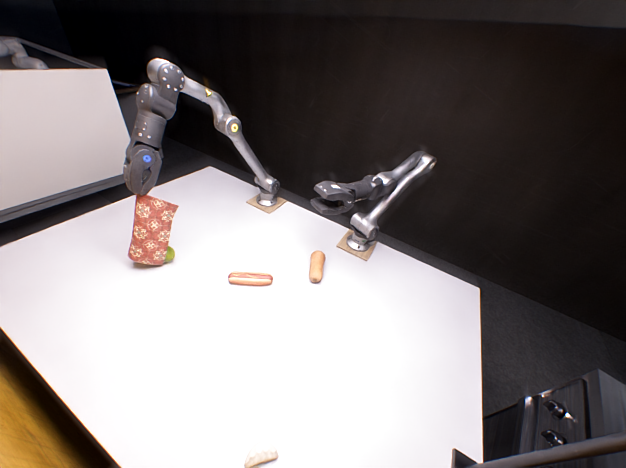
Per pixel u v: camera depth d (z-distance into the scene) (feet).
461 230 7.344
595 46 4.371
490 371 5.383
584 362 5.920
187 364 1.955
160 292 2.411
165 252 2.574
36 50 11.756
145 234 2.344
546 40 4.634
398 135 6.876
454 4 5.011
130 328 2.100
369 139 7.343
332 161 8.359
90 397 1.693
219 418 1.721
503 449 3.256
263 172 3.414
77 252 2.621
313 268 2.788
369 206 8.533
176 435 1.614
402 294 2.879
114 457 1.487
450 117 6.050
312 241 3.368
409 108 6.399
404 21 5.551
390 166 7.442
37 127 3.539
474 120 5.839
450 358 2.344
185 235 3.077
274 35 7.170
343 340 2.322
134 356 1.938
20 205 3.759
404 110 6.481
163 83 1.909
